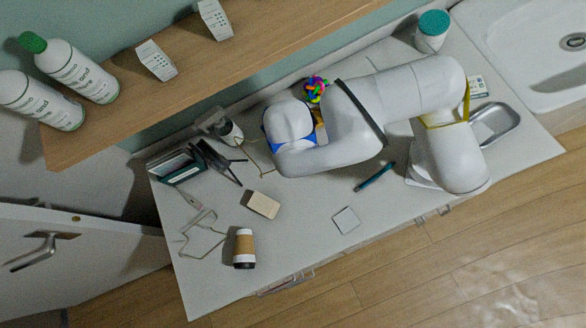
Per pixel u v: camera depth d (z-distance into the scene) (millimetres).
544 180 1660
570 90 964
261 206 1000
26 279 1269
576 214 1598
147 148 1129
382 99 475
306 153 501
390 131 1019
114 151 1103
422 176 887
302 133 505
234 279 993
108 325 1934
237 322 1782
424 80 463
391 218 946
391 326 1621
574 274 1539
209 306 987
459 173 511
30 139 908
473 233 1659
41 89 631
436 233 1695
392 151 1000
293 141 504
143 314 1907
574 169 1651
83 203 1324
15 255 1039
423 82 463
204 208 1081
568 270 1546
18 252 1027
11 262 1076
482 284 1589
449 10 1119
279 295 1774
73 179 1151
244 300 1807
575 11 1160
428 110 486
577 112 1218
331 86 507
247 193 1063
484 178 567
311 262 959
